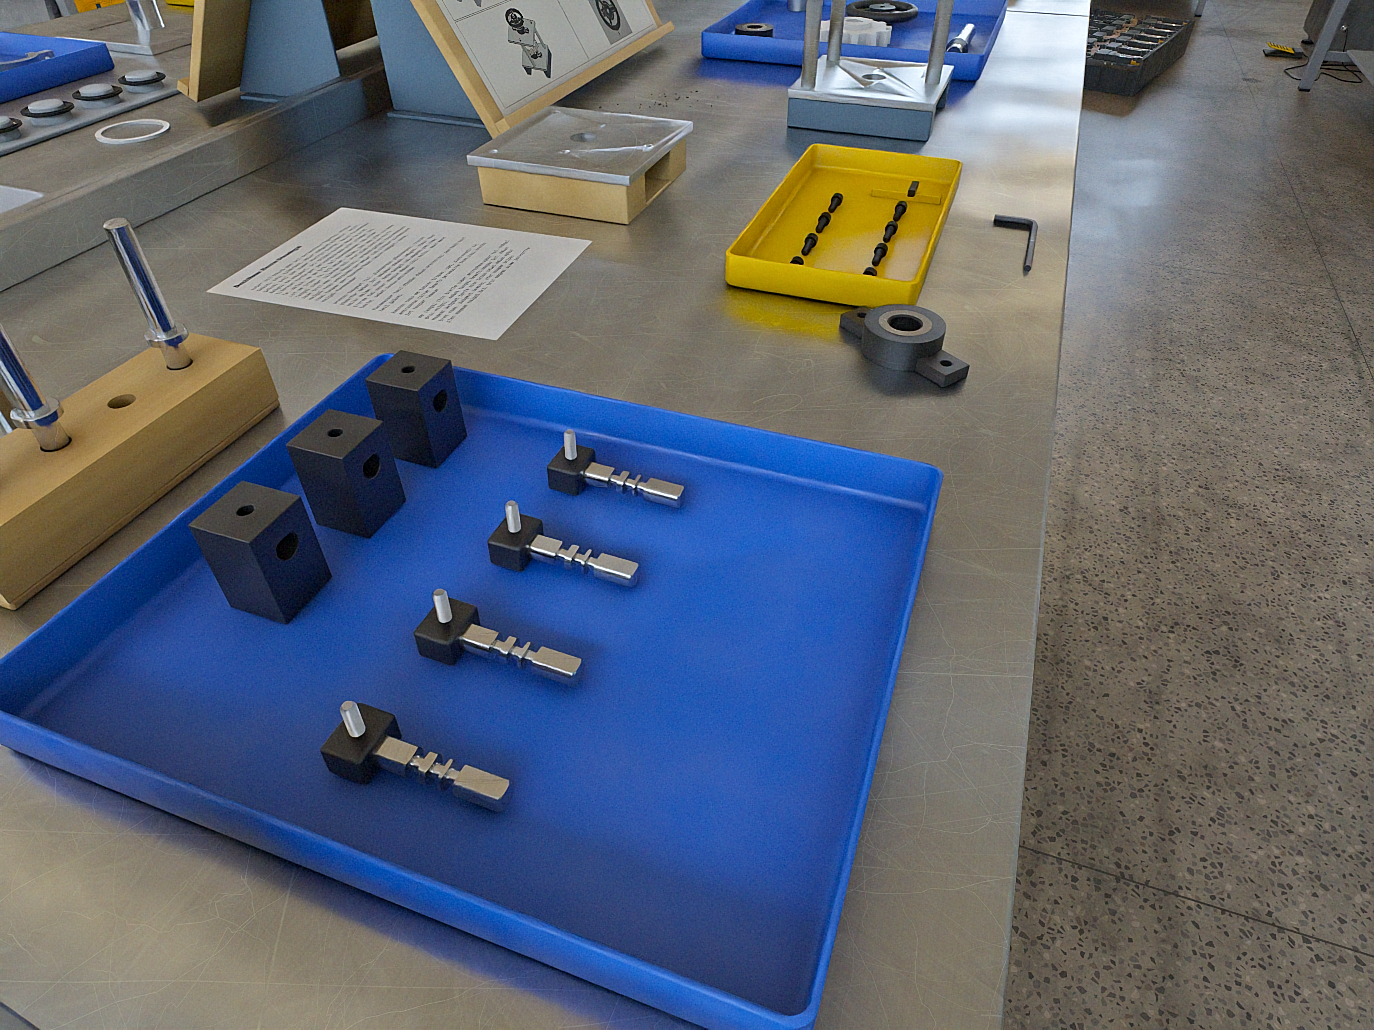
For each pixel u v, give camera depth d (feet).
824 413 1.681
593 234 2.326
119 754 1.094
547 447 1.583
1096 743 4.366
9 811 1.045
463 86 2.779
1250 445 6.268
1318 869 3.866
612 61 3.397
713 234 2.324
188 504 1.479
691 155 2.795
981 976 0.899
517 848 0.997
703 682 1.177
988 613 1.284
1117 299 7.982
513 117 2.837
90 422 1.437
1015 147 2.843
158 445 1.459
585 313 1.991
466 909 0.878
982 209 2.448
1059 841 3.970
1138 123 11.882
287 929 0.938
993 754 1.101
